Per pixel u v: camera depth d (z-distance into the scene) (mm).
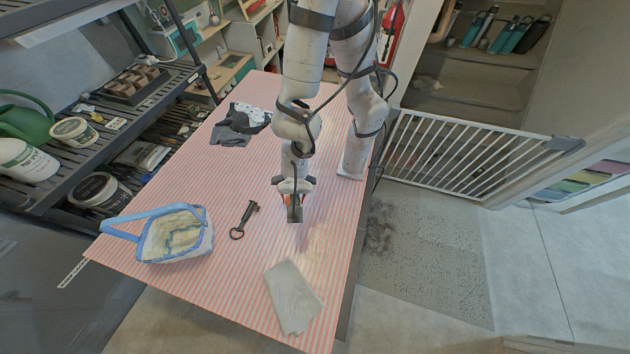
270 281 588
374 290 1303
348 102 576
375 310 1243
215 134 942
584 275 1344
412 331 1184
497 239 1480
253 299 577
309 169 833
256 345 1154
